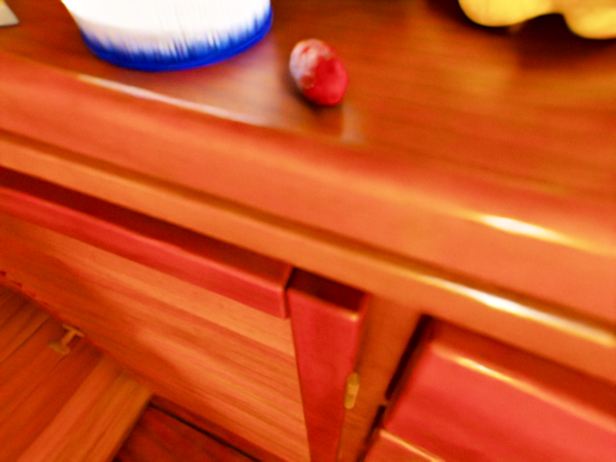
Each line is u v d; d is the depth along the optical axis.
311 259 0.131
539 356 0.146
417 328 0.184
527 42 0.192
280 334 0.214
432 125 0.156
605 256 0.084
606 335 0.101
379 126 0.157
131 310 0.334
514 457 0.193
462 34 0.202
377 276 0.122
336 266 0.128
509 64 0.181
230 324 0.244
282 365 0.272
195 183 0.129
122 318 0.362
